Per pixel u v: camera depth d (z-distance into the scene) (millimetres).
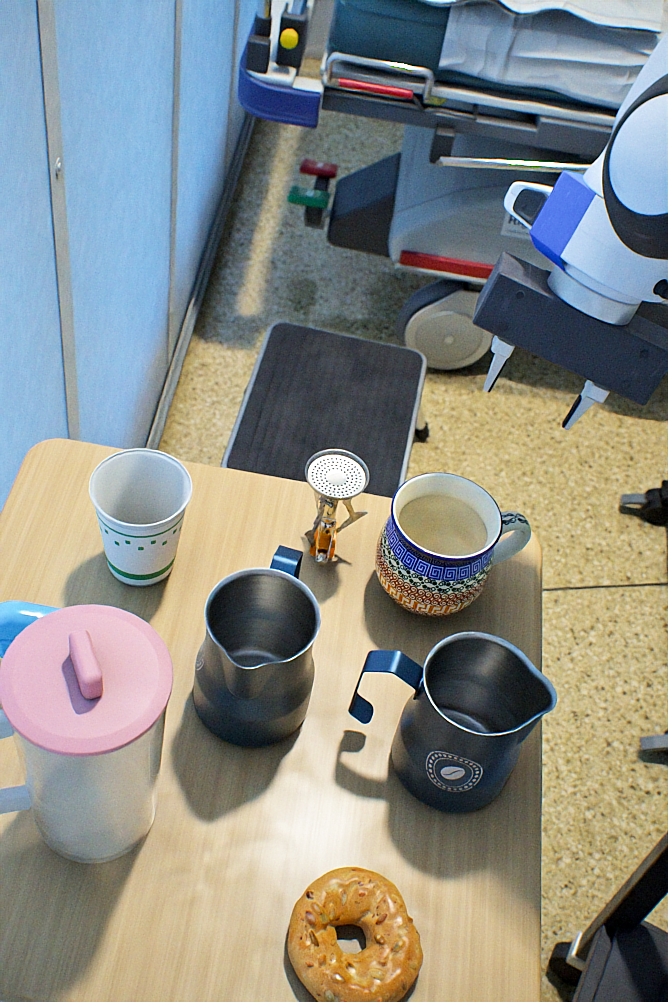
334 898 719
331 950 701
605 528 2009
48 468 957
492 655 775
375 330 2287
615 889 1572
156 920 722
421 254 2002
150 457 863
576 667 1807
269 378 1827
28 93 935
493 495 2030
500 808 801
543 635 1841
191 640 862
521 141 1780
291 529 945
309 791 792
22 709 618
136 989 694
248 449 1718
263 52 1681
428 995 712
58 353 1188
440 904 751
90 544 910
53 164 1038
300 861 759
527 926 748
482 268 2003
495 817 796
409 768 779
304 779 798
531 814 801
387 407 1815
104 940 710
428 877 762
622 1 1641
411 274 2420
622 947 1297
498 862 775
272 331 1902
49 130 1007
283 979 708
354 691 779
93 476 839
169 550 863
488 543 844
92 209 1235
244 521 944
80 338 1280
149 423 1910
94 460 969
